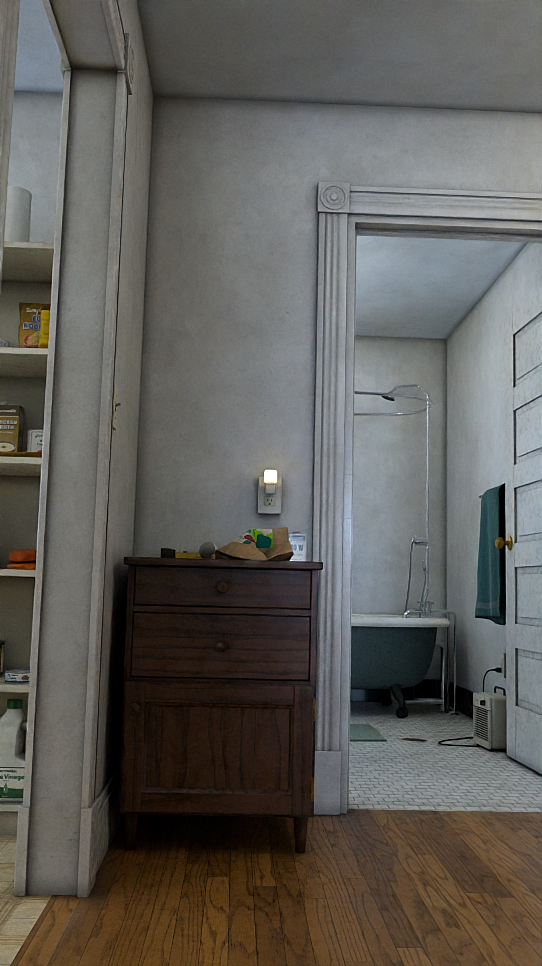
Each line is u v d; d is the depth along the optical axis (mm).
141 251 2911
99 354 2192
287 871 2255
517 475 3898
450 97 3079
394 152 3128
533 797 3144
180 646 2449
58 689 2094
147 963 1682
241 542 2565
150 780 2392
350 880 2197
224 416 2996
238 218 3080
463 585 5396
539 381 3672
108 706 2454
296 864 2314
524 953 1773
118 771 2622
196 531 2947
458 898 2086
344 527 2964
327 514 2953
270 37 2769
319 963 1703
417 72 2935
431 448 5949
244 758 2407
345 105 3143
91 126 2262
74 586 2123
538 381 3683
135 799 2378
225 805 2384
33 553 2770
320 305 3033
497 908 2025
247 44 2808
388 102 3122
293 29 2726
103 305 2207
